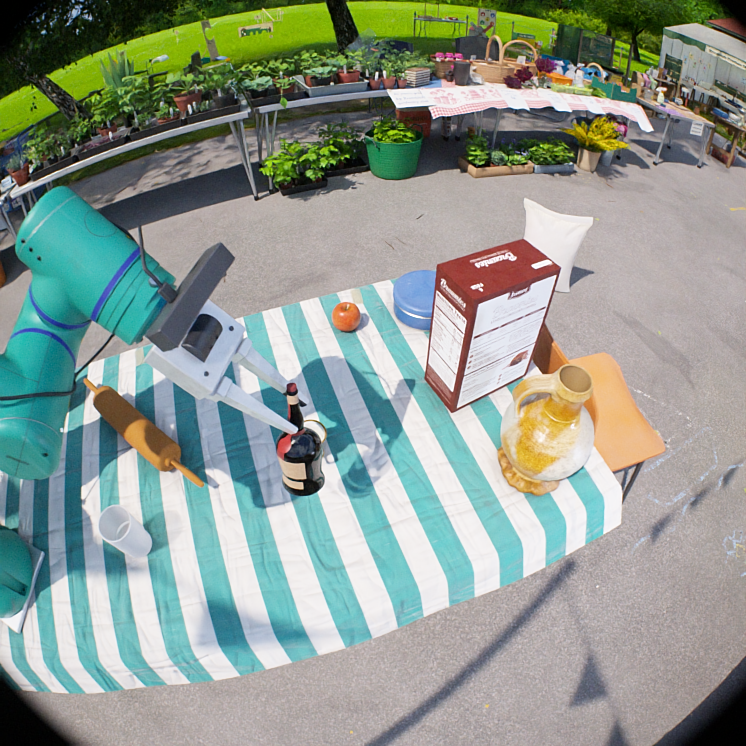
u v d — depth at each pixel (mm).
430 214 2810
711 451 1571
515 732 923
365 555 662
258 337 988
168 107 2427
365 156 3511
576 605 1206
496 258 714
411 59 2946
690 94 8378
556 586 1262
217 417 839
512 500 723
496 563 659
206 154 3753
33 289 379
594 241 2674
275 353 955
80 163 2167
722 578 1168
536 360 1152
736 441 1593
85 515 671
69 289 376
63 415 375
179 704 956
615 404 1244
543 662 1083
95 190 3452
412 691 1048
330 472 765
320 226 2703
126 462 758
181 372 446
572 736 881
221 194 3091
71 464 743
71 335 421
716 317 2199
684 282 2425
